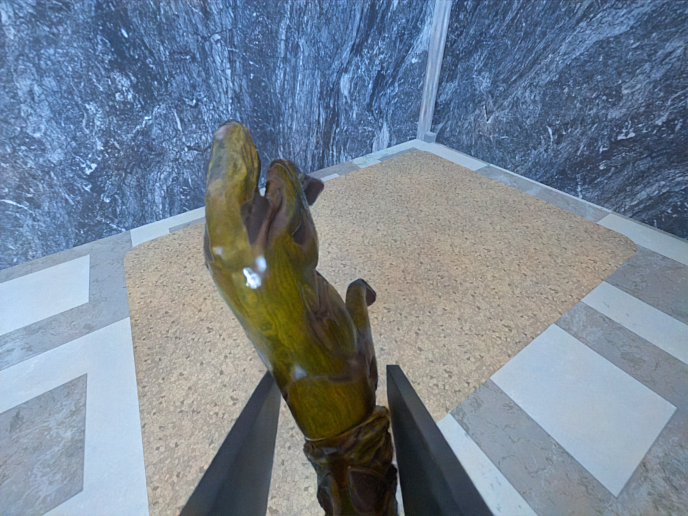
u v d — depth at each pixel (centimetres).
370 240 38.3
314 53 43.3
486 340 26.8
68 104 32.3
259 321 6.8
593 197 42.8
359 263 35.1
